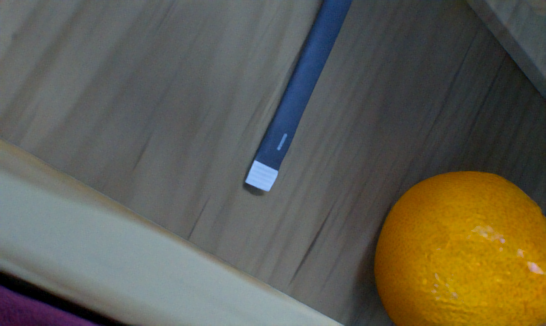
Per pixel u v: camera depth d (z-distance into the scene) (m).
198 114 0.278
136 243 0.213
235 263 0.304
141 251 0.214
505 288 0.307
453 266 0.309
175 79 0.269
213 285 0.233
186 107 0.274
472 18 0.358
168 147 0.274
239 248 0.304
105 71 0.252
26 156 0.189
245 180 0.298
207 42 0.273
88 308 0.210
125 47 0.254
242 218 0.301
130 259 0.213
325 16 0.296
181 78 0.270
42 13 0.235
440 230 0.313
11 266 0.192
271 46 0.291
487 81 0.375
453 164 0.373
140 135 0.266
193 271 0.227
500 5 0.345
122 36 0.253
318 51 0.297
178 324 0.228
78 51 0.245
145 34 0.258
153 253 0.217
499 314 0.309
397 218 0.330
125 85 0.258
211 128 0.283
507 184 0.329
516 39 0.360
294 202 0.316
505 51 0.379
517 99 0.394
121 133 0.261
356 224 0.341
